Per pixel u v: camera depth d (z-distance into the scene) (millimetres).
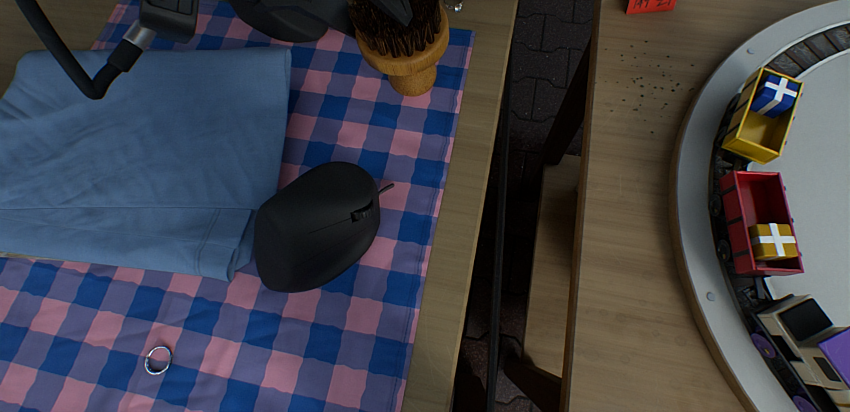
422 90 368
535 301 921
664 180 444
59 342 323
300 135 376
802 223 402
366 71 396
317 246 290
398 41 290
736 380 358
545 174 1026
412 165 358
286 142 374
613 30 517
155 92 381
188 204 338
